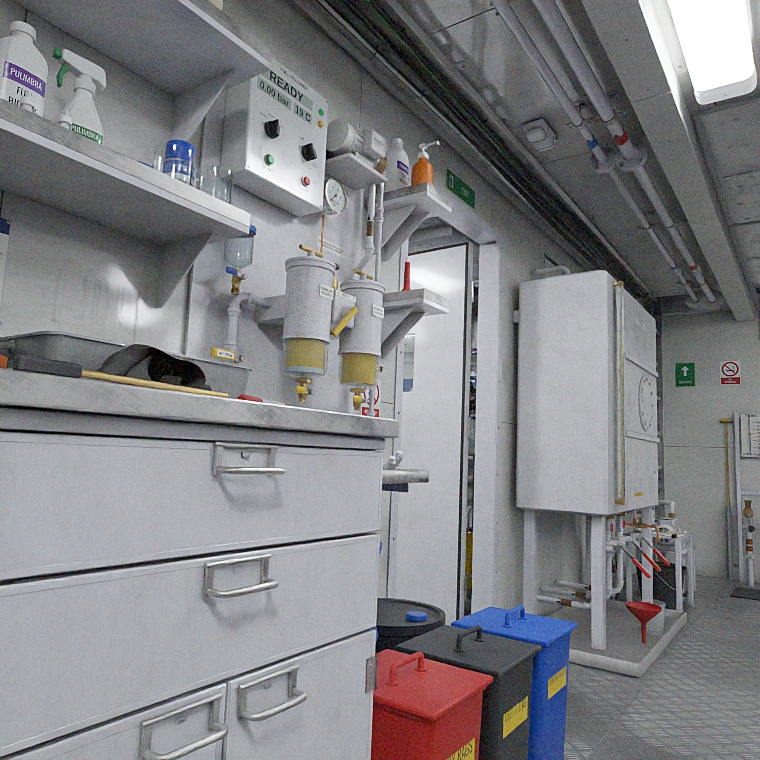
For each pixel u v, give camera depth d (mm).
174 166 1327
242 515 781
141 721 653
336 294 1608
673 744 1925
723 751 1892
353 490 972
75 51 1262
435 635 1466
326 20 1864
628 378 3100
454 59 2077
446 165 2582
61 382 575
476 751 1166
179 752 651
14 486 558
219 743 736
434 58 2076
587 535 3716
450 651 1350
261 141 1540
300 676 856
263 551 808
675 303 5334
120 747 633
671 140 2318
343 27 1945
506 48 2010
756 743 1957
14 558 556
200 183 1498
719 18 1709
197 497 724
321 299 1517
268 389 1659
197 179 1506
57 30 1233
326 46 1946
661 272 4251
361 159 1848
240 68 1337
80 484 609
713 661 2775
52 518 585
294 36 1822
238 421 752
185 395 689
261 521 807
